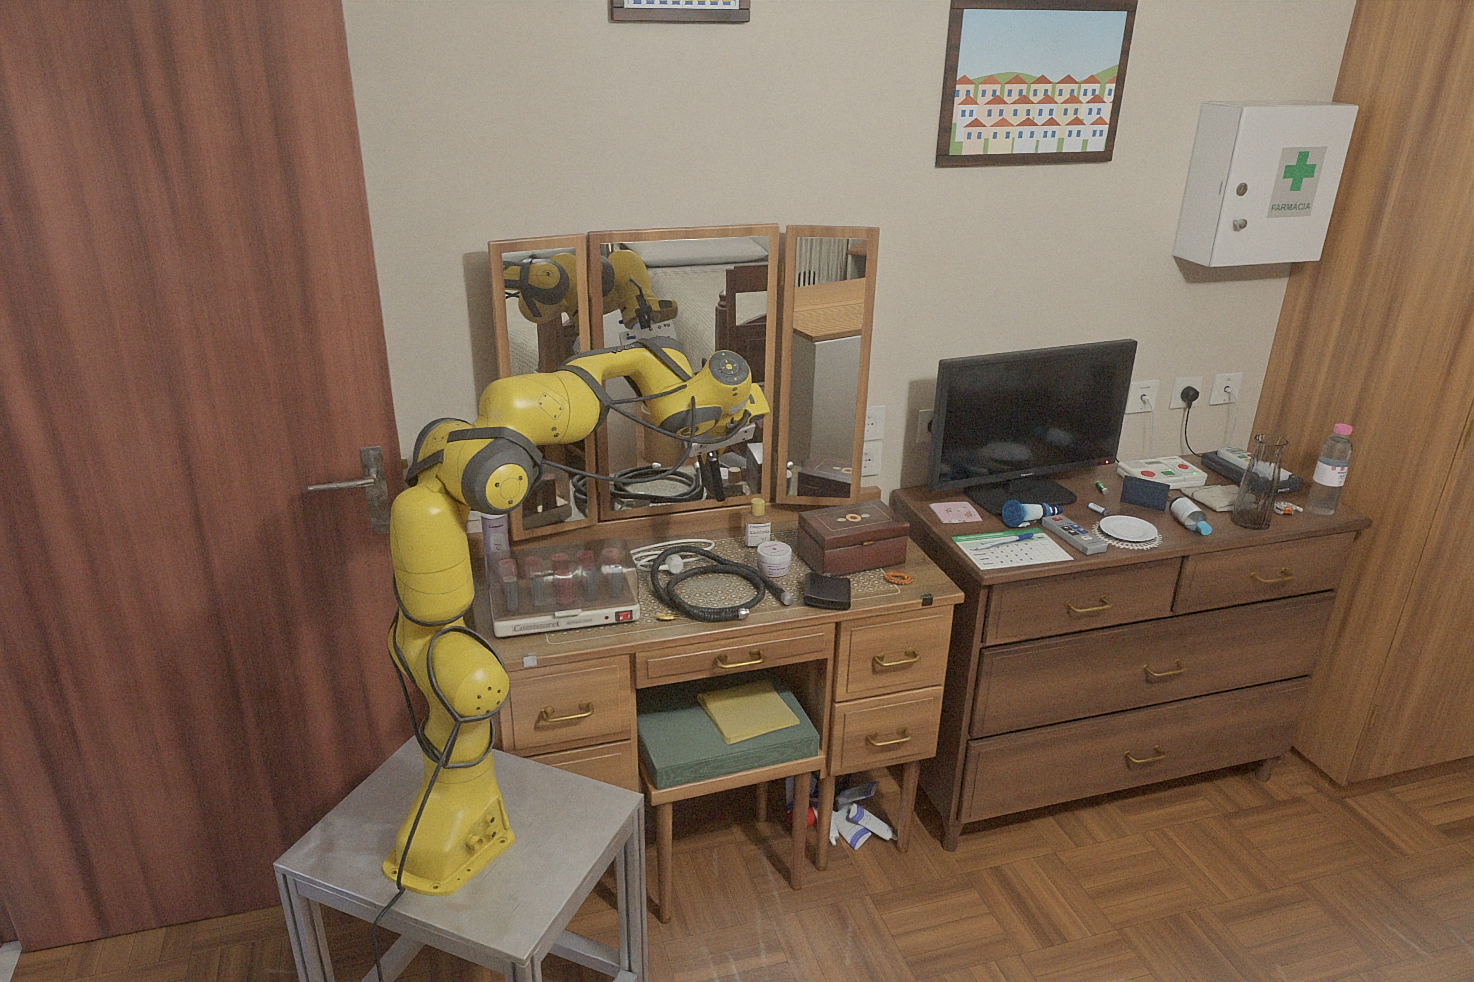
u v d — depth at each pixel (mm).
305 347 1841
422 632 1609
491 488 1467
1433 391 2259
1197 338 2596
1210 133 2313
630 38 1935
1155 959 2230
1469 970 2215
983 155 2210
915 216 2245
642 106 1990
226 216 1722
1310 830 2587
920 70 2116
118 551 1901
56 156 1623
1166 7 2212
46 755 2026
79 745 2036
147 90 1619
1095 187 2340
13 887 2124
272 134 1690
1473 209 2131
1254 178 2289
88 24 1565
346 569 2034
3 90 1570
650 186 2057
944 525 2332
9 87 1570
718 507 2376
